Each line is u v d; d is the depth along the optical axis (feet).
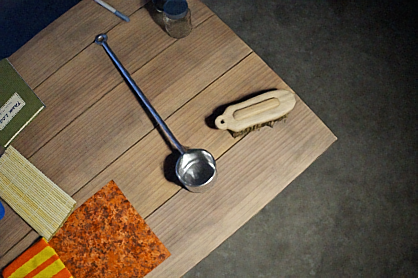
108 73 3.042
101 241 2.659
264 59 6.192
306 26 6.376
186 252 2.640
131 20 3.185
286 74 6.112
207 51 3.083
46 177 2.773
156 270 2.604
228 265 5.288
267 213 5.492
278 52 6.228
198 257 2.629
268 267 5.269
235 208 2.724
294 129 2.886
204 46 3.097
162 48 3.098
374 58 6.197
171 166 2.817
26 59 3.105
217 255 5.331
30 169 2.792
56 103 2.976
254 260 5.302
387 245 5.307
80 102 2.974
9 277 2.530
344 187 5.578
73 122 2.926
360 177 5.616
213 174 2.567
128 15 3.202
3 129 2.864
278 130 2.885
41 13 6.573
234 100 2.958
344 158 5.705
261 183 2.773
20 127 2.866
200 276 5.247
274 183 2.772
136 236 2.669
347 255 5.287
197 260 2.623
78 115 2.943
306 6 6.500
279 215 5.480
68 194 2.763
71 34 3.162
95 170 2.814
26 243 2.654
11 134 2.851
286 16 6.436
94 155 2.847
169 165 2.819
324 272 5.227
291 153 2.833
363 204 5.497
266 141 2.862
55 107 2.966
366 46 6.265
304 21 6.406
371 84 6.056
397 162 5.671
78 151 2.858
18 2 6.683
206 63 3.051
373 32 6.350
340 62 6.172
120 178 2.795
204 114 2.928
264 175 2.789
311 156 2.824
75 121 2.928
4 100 2.939
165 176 2.797
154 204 2.739
